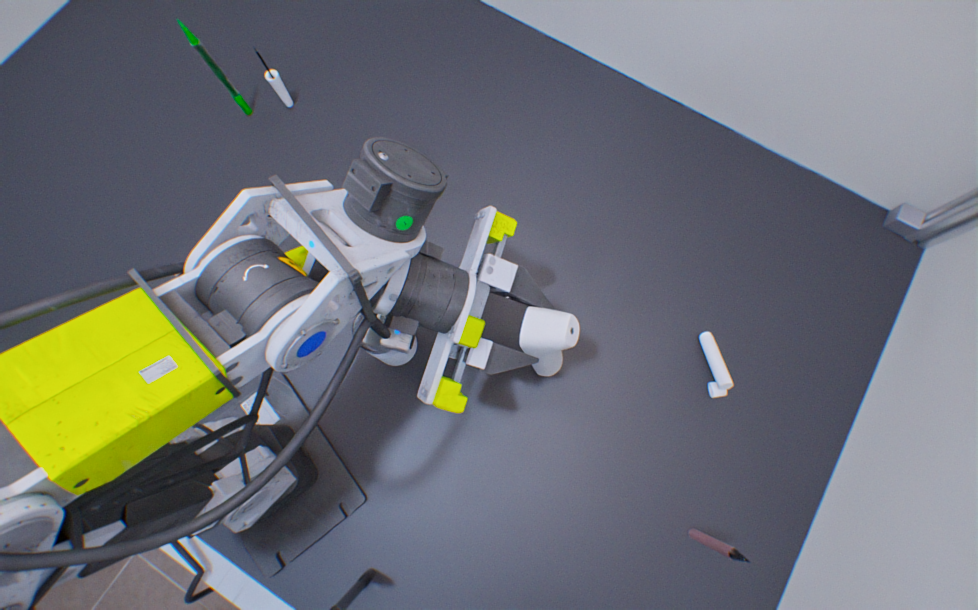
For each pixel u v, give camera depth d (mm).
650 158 661
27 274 607
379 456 556
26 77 682
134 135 660
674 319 603
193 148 656
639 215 639
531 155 660
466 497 546
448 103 680
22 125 662
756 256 626
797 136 626
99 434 214
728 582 527
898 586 407
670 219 638
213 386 250
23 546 205
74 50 695
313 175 648
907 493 449
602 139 668
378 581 523
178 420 247
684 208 642
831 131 593
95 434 214
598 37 665
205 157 653
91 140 657
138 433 227
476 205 639
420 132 667
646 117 678
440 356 377
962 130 510
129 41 700
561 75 694
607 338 595
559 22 680
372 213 306
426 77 690
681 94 670
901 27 461
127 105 672
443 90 685
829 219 641
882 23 466
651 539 537
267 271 274
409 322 366
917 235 617
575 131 670
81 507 270
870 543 456
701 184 652
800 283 617
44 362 223
